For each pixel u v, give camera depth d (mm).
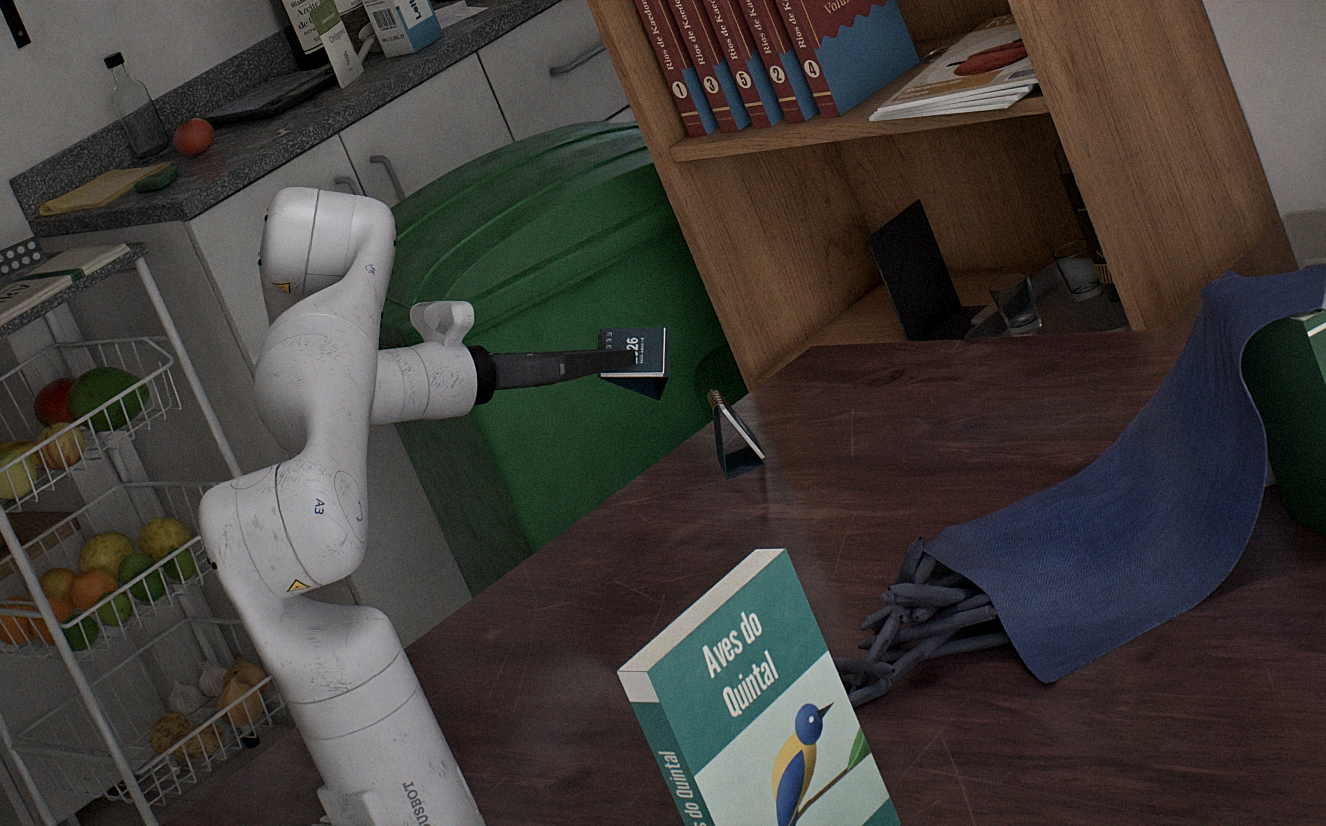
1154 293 2870
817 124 3077
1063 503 2155
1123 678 1977
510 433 3433
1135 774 1841
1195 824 1750
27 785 4121
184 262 4053
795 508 2526
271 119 4318
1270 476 2153
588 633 2433
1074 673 2014
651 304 3496
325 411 2057
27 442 4053
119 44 4454
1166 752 1852
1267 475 2151
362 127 4232
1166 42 2938
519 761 2234
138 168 4332
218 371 4112
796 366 2893
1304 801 1723
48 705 4262
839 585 2327
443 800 2004
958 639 2117
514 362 2725
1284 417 2039
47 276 3999
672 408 3511
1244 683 1899
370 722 1978
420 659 2521
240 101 4461
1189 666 1954
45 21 4368
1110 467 2178
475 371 2710
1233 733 1840
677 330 3510
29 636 4062
